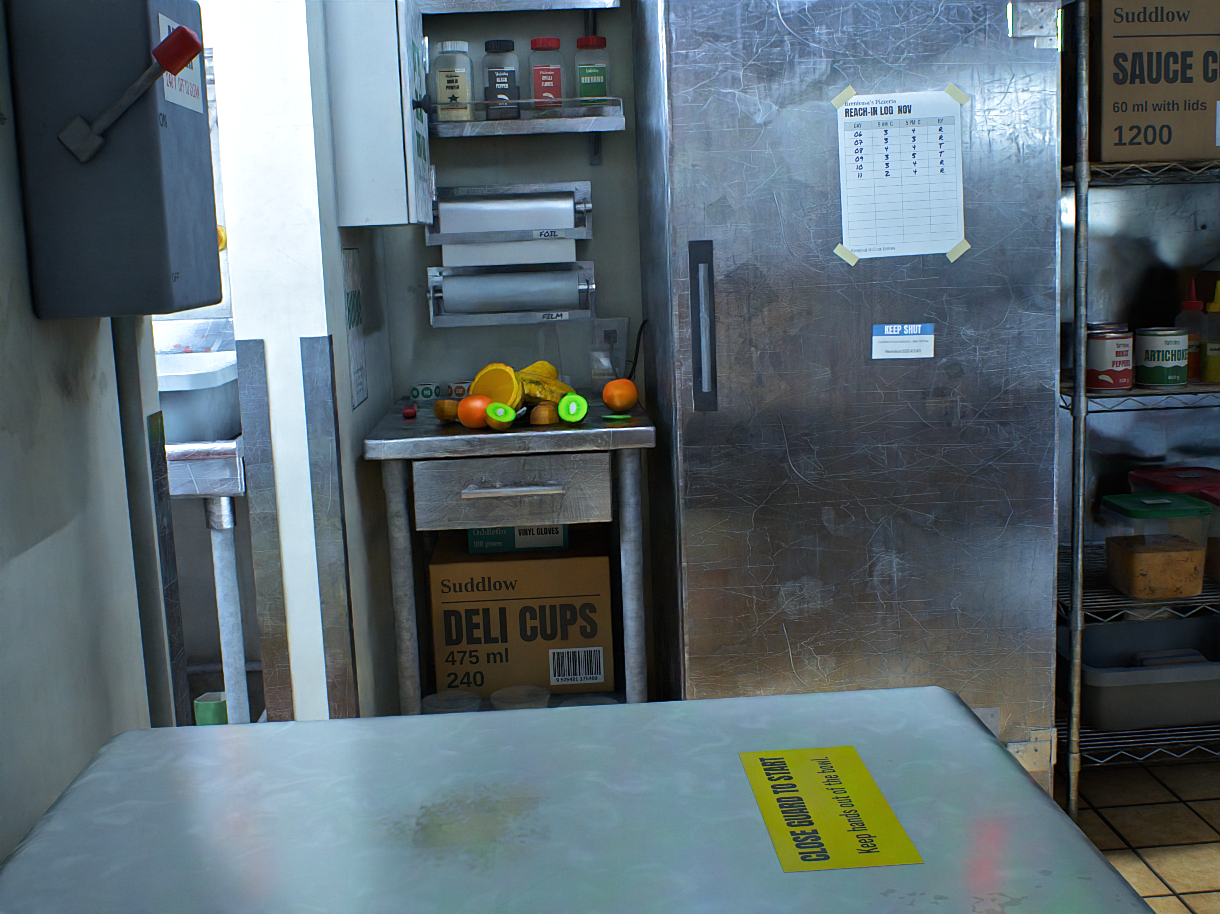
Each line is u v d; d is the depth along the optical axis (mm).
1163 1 2580
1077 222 2598
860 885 651
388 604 2886
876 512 2468
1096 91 2629
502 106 2964
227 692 2527
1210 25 2590
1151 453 3270
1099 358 2681
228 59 2172
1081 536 2691
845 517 2466
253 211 2211
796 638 2497
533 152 3097
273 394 2259
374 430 2577
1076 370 2642
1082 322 2623
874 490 2461
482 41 3054
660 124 2431
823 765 799
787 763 805
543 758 829
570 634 2906
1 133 909
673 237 2372
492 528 2944
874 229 2388
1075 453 2668
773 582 2479
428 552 3138
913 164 2373
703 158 2355
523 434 2472
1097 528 3294
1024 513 2482
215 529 2474
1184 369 2714
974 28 2343
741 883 658
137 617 1163
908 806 738
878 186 2376
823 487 2456
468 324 3017
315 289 2235
